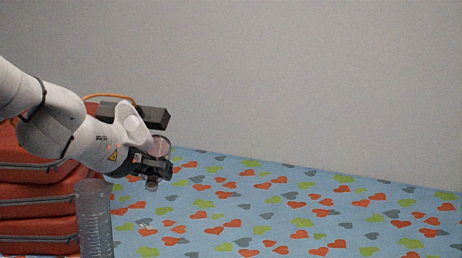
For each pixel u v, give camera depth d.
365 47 2.380
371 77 2.399
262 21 2.474
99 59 2.728
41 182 2.126
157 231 2.285
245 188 2.464
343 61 2.416
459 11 2.254
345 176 2.503
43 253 2.200
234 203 2.394
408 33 2.322
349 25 2.378
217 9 2.518
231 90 2.580
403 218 2.295
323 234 2.241
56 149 1.553
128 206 2.403
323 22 2.405
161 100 2.685
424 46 2.316
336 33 2.400
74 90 2.801
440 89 2.334
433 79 2.333
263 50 2.500
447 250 2.159
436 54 2.310
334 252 2.168
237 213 2.348
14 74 1.475
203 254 2.182
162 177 1.803
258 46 2.503
